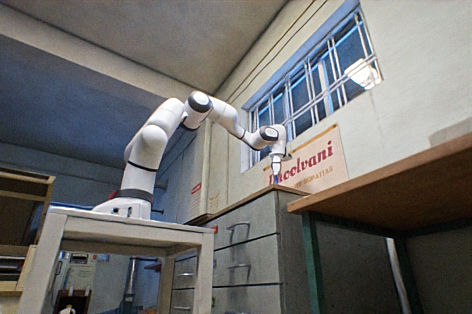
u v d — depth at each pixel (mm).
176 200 3885
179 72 3181
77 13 2507
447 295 939
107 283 4719
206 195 2945
